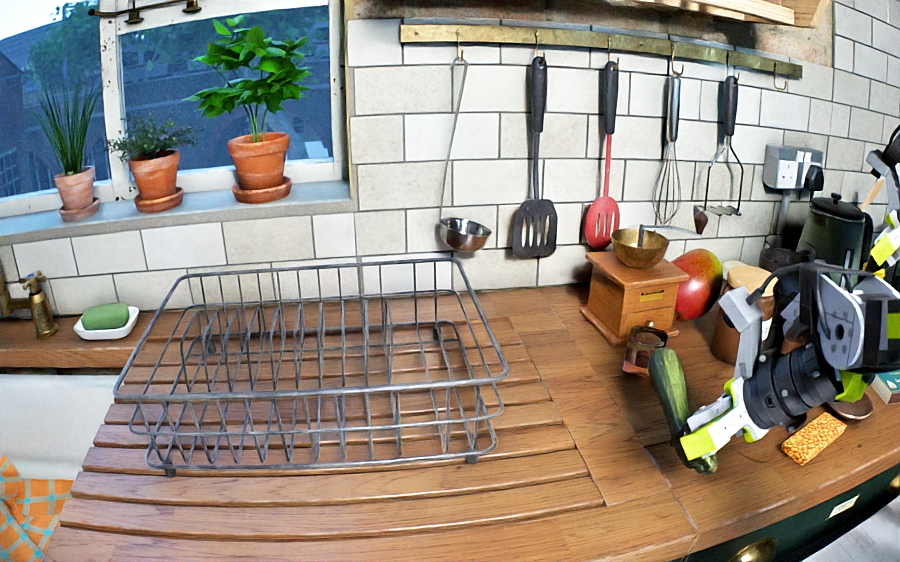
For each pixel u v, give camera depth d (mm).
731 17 783
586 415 685
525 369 786
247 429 655
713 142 964
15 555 626
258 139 958
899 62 943
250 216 903
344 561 476
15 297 872
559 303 974
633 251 808
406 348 841
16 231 835
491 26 808
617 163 955
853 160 1031
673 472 575
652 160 964
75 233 856
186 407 687
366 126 870
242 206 900
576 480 578
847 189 1059
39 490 780
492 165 925
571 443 637
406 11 818
